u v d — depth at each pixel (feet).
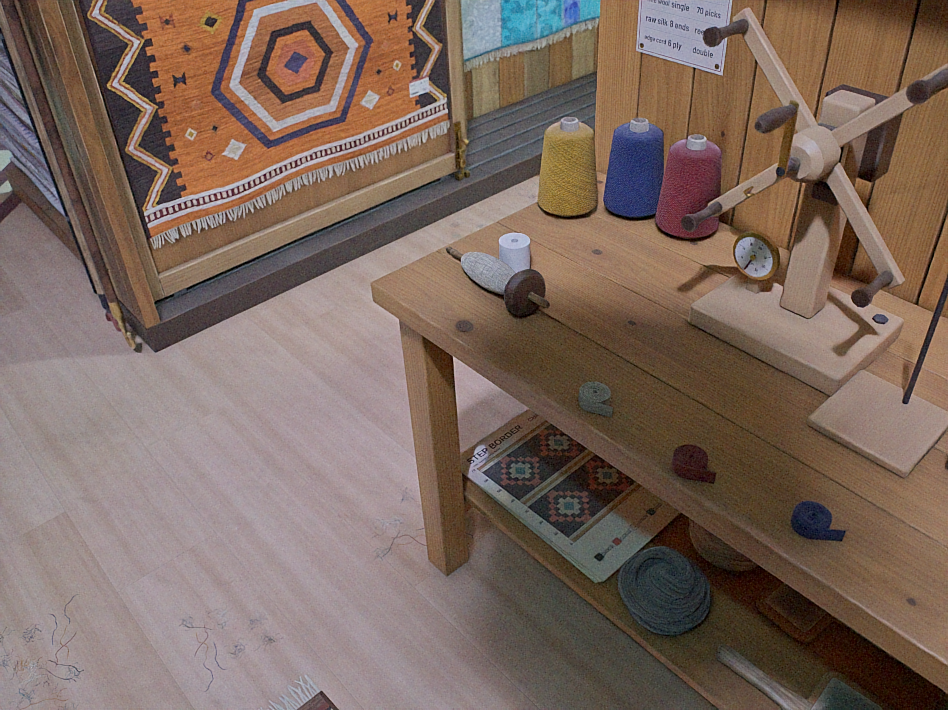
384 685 5.125
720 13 4.201
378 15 8.224
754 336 3.750
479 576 5.752
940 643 2.614
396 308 4.334
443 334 4.078
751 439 3.389
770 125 2.861
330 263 8.907
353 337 8.001
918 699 4.207
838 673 4.311
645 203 4.743
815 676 4.347
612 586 4.867
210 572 5.859
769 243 3.779
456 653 5.285
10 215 10.358
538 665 5.194
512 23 10.945
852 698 4.155
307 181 8.566
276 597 5.674
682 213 4.518
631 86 4.862
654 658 5.195
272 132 8.018
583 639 5.327
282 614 5.563
